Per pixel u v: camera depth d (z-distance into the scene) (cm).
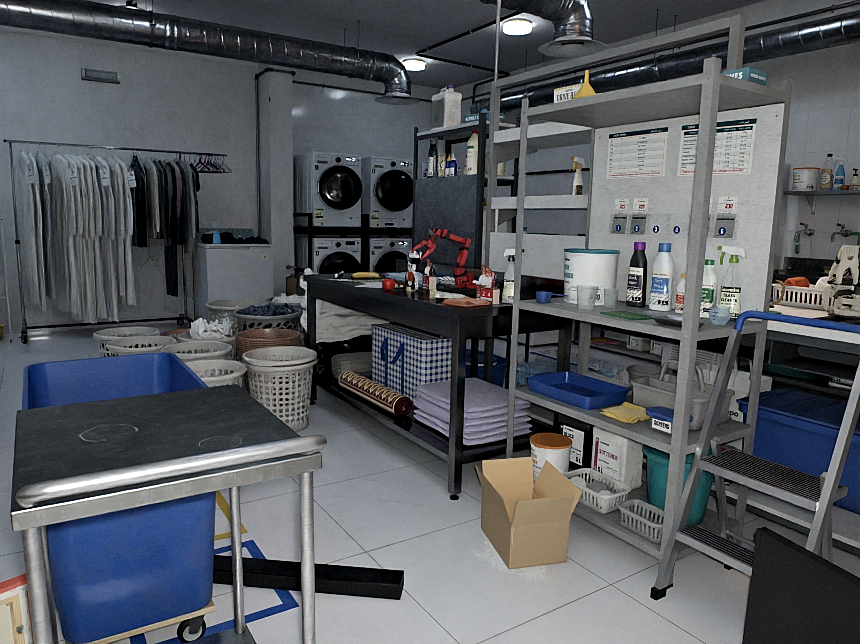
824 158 454.3
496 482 243.3
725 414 222.2
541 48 418.1
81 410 126.7
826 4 445.0
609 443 255.1
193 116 680.5
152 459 102.2
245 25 581.6
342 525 244.6
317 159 693.3
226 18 561.4
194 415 125.6
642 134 251.2
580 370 290.0
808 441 231.5
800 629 137.9
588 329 285.8
